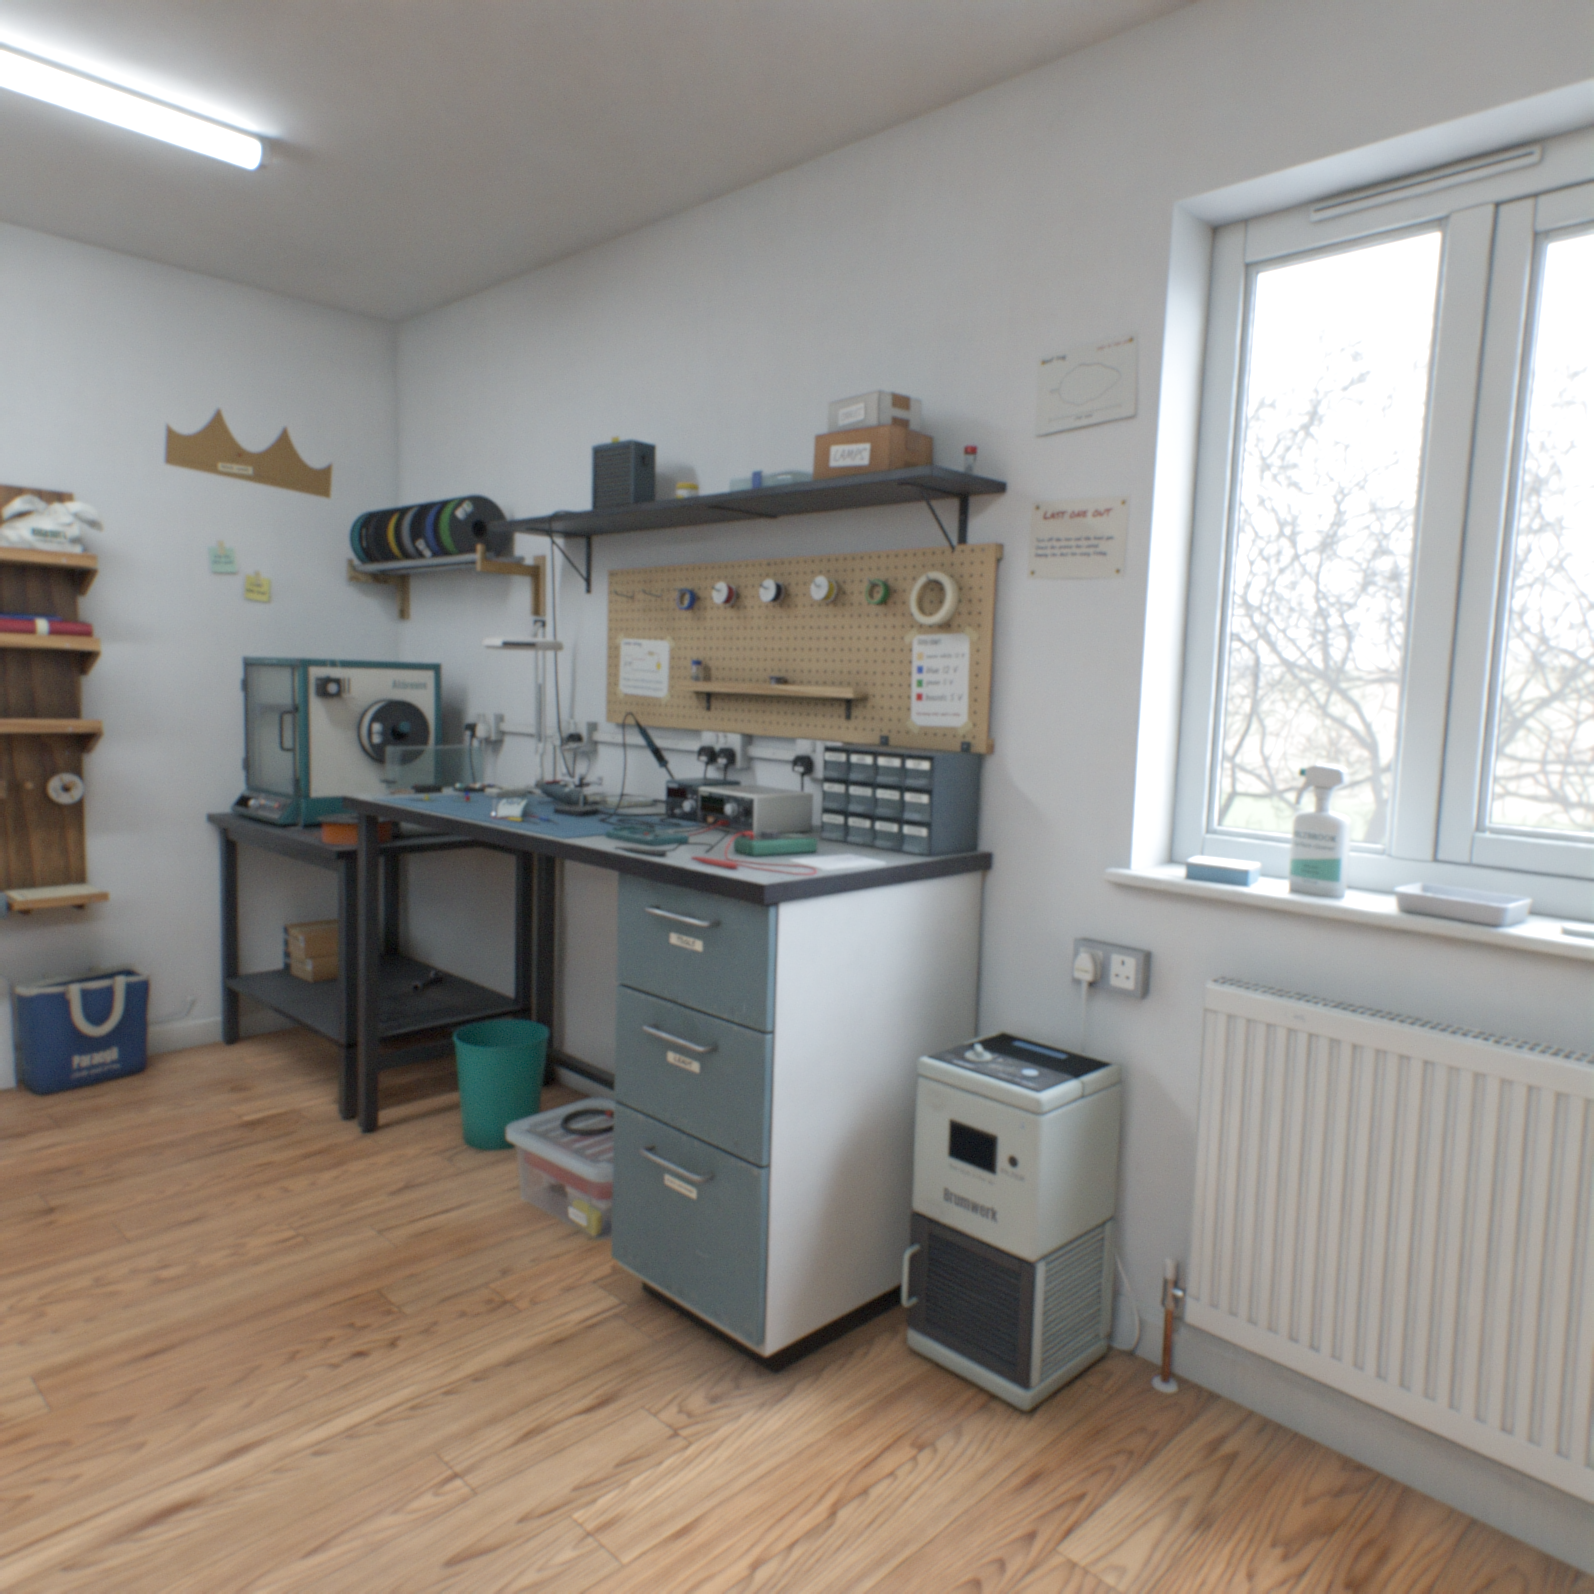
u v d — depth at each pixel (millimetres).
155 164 2829
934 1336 2130
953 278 2398
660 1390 2046
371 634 4082
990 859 2379
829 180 2623
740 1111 2035
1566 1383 1651
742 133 2540
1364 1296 1833
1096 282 2173
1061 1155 2002
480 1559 1657
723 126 2511
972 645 2370
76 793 3457
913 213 2463
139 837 3625
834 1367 2129
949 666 2413
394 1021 3378
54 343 3363
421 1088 3458
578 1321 2252
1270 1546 1734
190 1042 3772
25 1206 2671
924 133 2433
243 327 3707
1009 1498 1809
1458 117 1752
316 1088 3437
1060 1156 2000
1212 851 2223
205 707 3724
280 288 3711
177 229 3245
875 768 2475
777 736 2825
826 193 2631
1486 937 1740
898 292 2500
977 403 2371
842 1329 2224
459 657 3868
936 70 2259
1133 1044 2192
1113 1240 2160
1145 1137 2185
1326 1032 1846
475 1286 2369
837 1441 1926
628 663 3177
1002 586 2348
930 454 2391
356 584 4029
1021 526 2310
